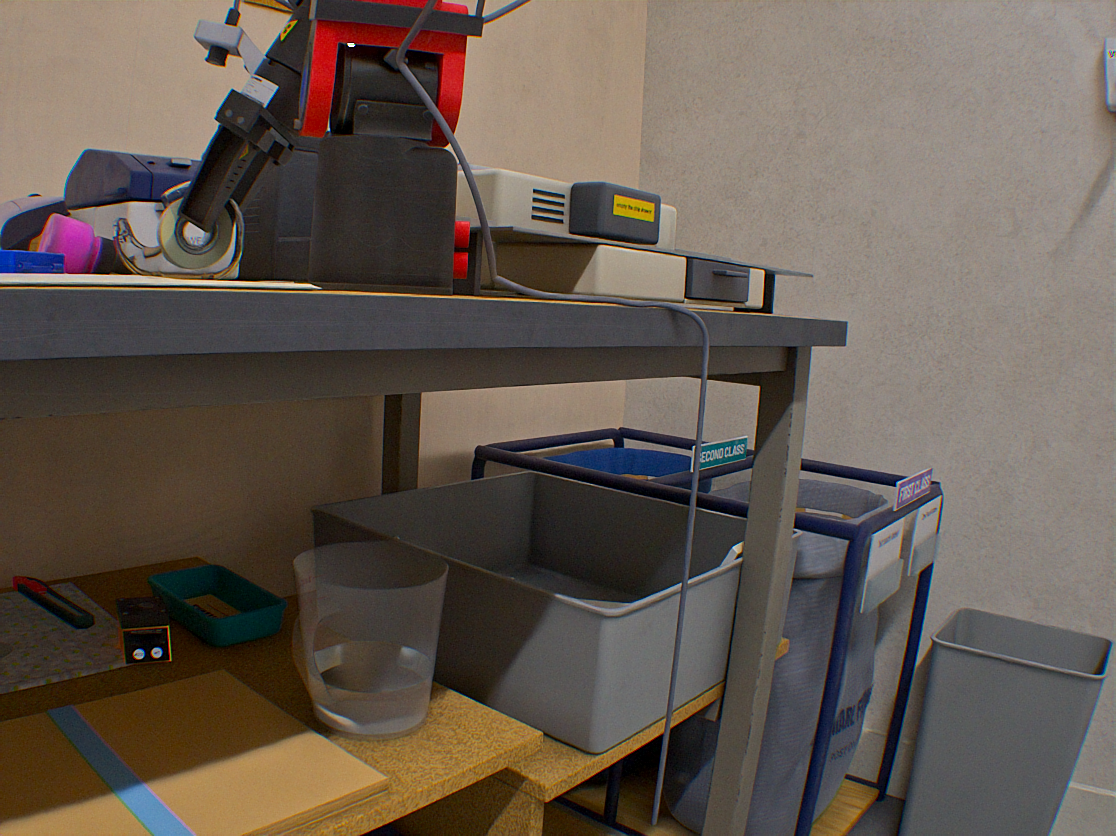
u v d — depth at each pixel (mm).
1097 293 1202
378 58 486
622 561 1216
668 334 612
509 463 1404
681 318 623
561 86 1552
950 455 1384
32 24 839
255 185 647
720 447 1386
